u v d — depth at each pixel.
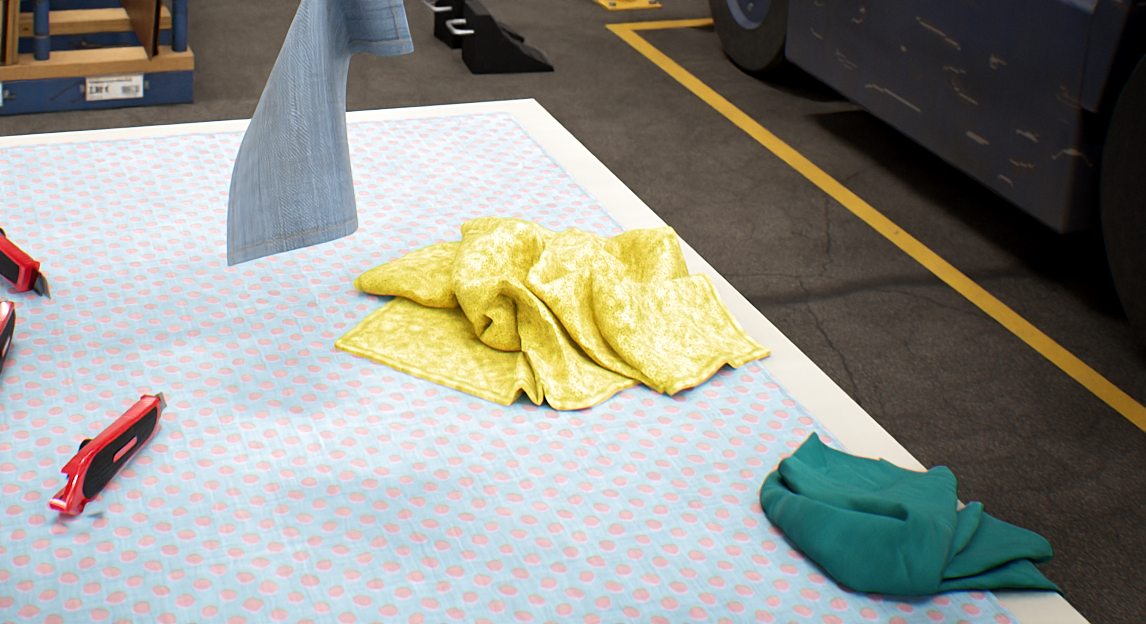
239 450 1.340
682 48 4.235
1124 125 2.724
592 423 1.403
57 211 1.756
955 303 2.933
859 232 3.204
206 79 3.848
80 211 1.760
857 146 3.639
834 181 3.440
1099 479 2.412
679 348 1.496
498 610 1.163
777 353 1.539
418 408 1.415
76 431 1.354
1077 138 2.855
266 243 1.292
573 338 1.495
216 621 1.136
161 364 1.464
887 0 3.363
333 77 1.326
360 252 1.698
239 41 4.121
